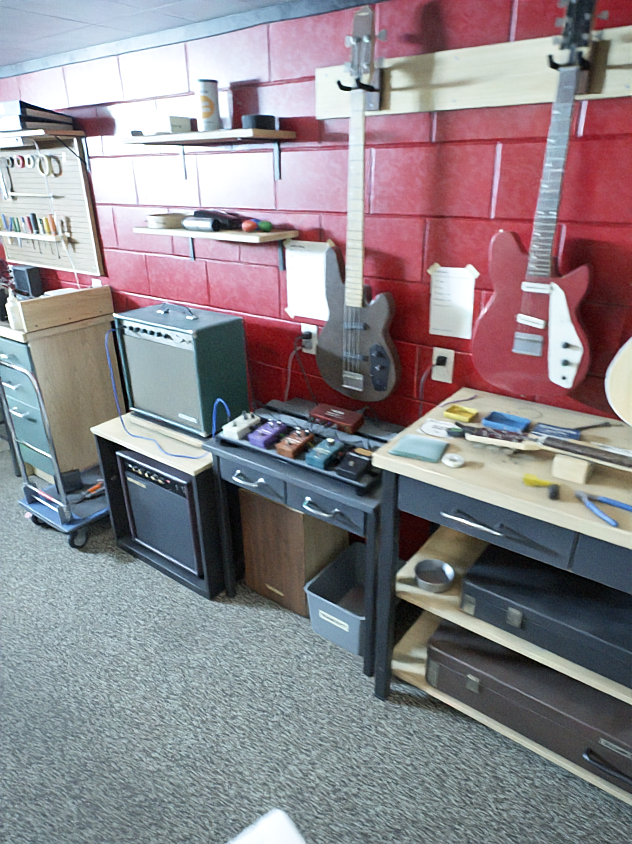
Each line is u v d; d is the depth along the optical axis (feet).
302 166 6.331
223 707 5.862
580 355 4.820
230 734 5.581
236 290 7.621
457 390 6.136
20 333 8.347
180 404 7.007
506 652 5.390
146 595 7.423
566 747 4.887
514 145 4.962
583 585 4.942
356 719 5.711
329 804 4.954
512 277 4.975
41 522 8.855
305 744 5.472
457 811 4.884
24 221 10.068
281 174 6.538
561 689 5.002
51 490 8.944
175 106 7.144
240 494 6.853
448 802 4.954
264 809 4.923
